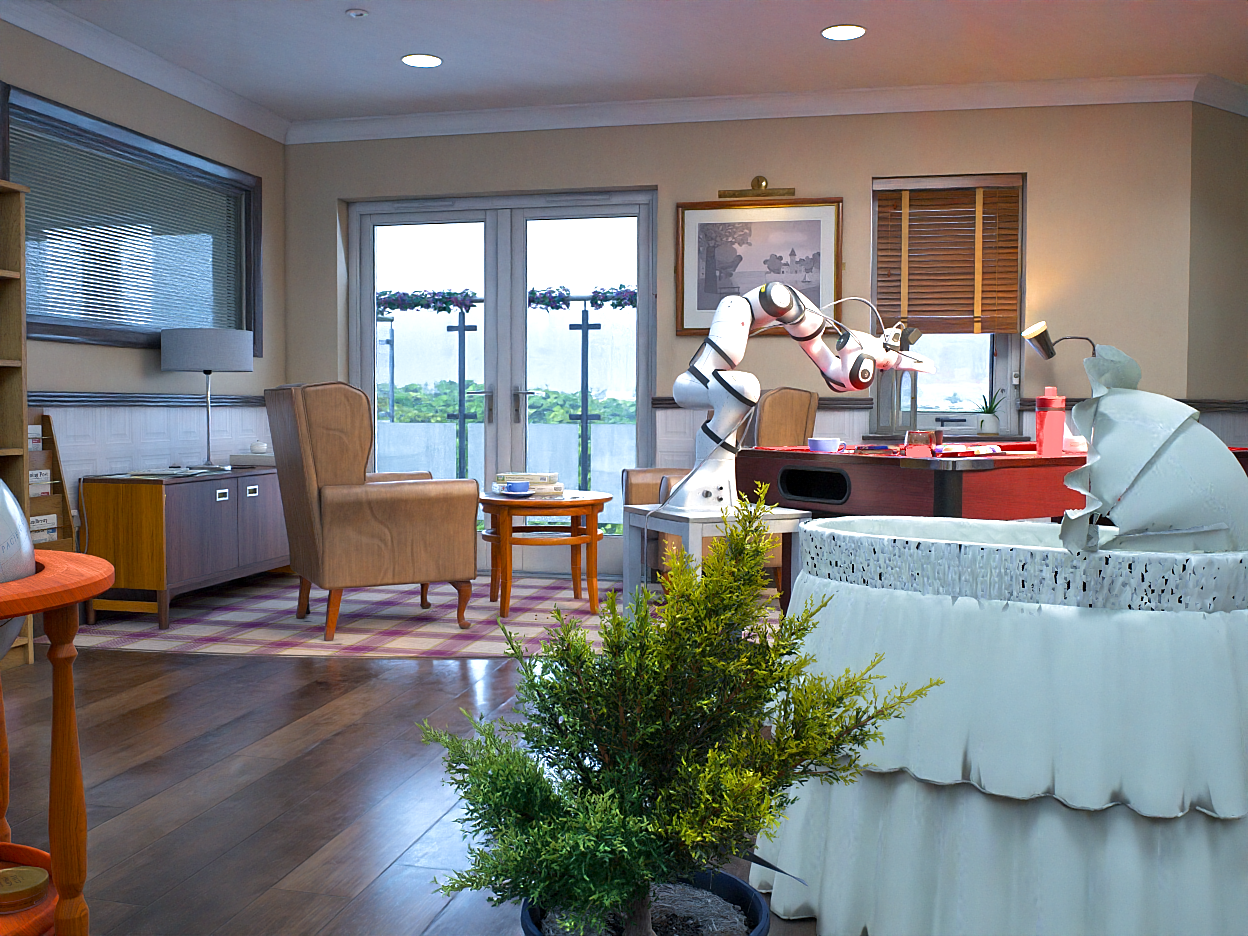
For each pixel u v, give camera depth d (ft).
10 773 9.110
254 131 19.558
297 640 14.433
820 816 6.559
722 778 4.048
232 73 17.221
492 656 13.602
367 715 11.010
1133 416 5.775
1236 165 17.929
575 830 3.922
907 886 6.055
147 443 16.808
